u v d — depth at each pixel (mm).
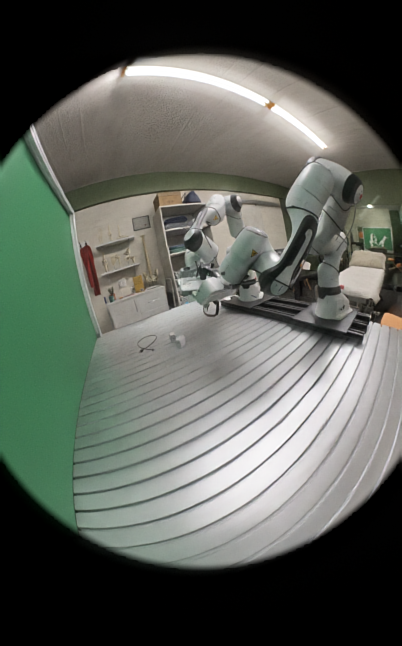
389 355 319
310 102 570
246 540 91
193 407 453
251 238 428
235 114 1111
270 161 2377
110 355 895
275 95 655
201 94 756
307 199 319
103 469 254
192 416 421
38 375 301
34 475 92
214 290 514
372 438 156
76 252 1085
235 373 561
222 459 280
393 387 224
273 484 197
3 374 155
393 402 182
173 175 2501
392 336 380
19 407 168
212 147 1890
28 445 134
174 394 522
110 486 211
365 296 929
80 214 2007
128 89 481
